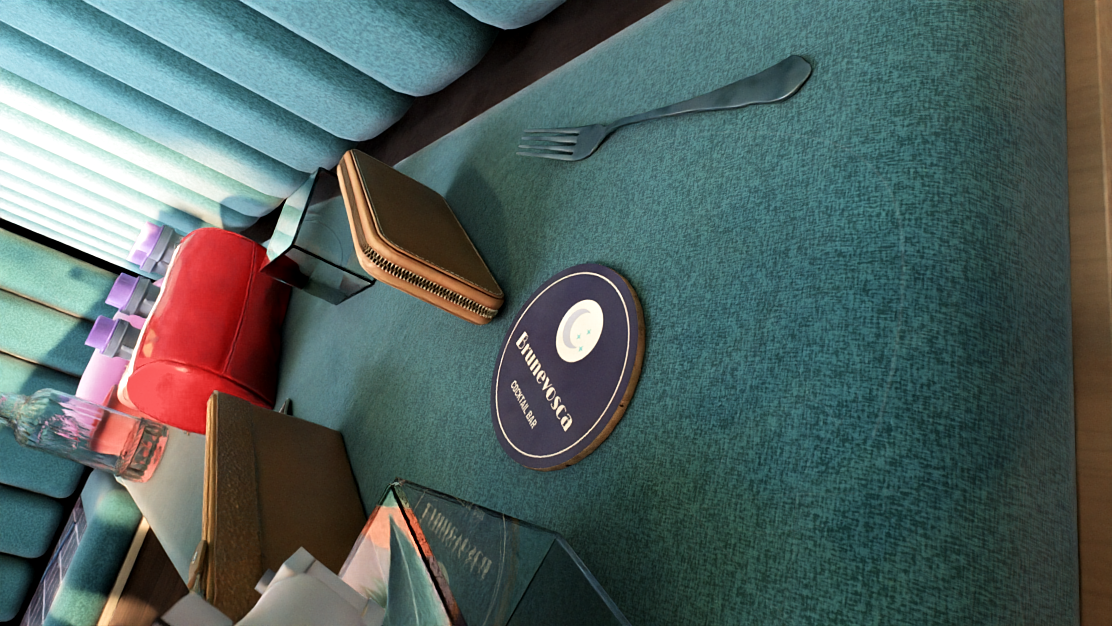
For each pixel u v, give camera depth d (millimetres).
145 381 602
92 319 1814
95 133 907
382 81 574
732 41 301
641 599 219
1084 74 258
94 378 1449
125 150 932
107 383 1424
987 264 197
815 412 197
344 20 504
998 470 177
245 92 693
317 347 609
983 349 188
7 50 749
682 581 210
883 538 174
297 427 458
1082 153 247
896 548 172
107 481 1466
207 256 714
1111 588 194
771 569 189
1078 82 258
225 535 331
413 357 436
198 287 675
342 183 437
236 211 1077
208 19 568
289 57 587
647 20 377
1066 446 191
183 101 725
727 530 204
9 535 1631
